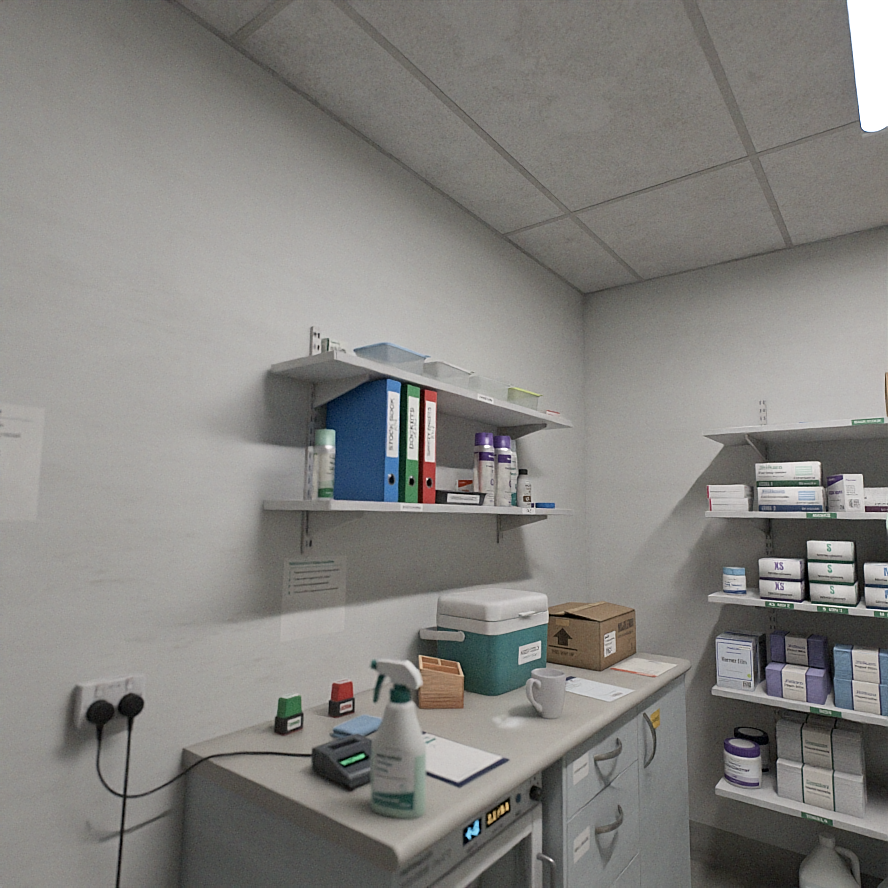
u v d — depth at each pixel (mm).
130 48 1234
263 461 1432
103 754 1114
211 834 1161
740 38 1385
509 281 2420
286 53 1452
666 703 1896
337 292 1658
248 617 1375
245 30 1381
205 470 1311
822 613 2256
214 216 1366
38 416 1061
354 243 1723
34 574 1043
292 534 1487
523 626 1722
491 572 2189
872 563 1941
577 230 2326
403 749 968
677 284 2717
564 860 1304
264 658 1402
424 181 1994
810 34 1371
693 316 2659
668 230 2314
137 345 1209
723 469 2519
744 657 2085
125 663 1154
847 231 2301
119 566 1156
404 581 1808
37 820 1025
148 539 1203
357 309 1717
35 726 1031
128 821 1142
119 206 1197
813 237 2354
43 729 1040
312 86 1563
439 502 1624
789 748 2033
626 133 1734
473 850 1111
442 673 1515
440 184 2017
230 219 1399
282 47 1433
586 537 2860
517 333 2447
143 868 1158
